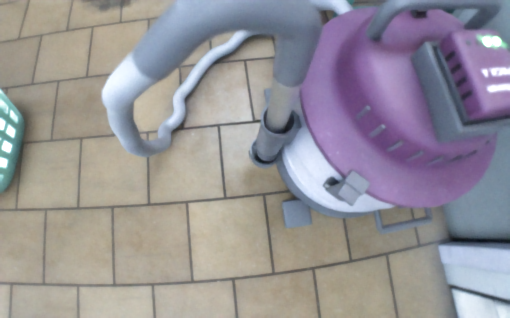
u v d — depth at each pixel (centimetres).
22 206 78.6
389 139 36.2
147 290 69.8
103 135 86.5
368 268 69.7
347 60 41.0
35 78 95.2
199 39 21.8
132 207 78.3
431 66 32.3
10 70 97.0
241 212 77.0
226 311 67.4
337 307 66.4
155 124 87.4
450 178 38.1
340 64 43.7
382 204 47.2
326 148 41.8
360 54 38.0
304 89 45.4
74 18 104.5
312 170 53.5
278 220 75.8
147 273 71.5
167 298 69.0
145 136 86.0
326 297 67.6
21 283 70.2
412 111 33.7
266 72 92.8
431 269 68.2
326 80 44.7
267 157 66.8
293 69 29.8
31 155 84.6
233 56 95.4
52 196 79.7
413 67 35.7
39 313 67.3
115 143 85.5
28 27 104.2
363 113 37.7
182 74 93.5
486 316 53.8
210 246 73.9
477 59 27.5
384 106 34.9
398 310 64.9
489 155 39.8
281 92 35.9
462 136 30.7
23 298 68.7
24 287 69.8
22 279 70.6
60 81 94.3
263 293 68.8
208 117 87.7
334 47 46.9
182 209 77.8
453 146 32.4
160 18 22.4
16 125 82.4
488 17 34.2
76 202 79.0
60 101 91.4
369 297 66.8
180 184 80.4
